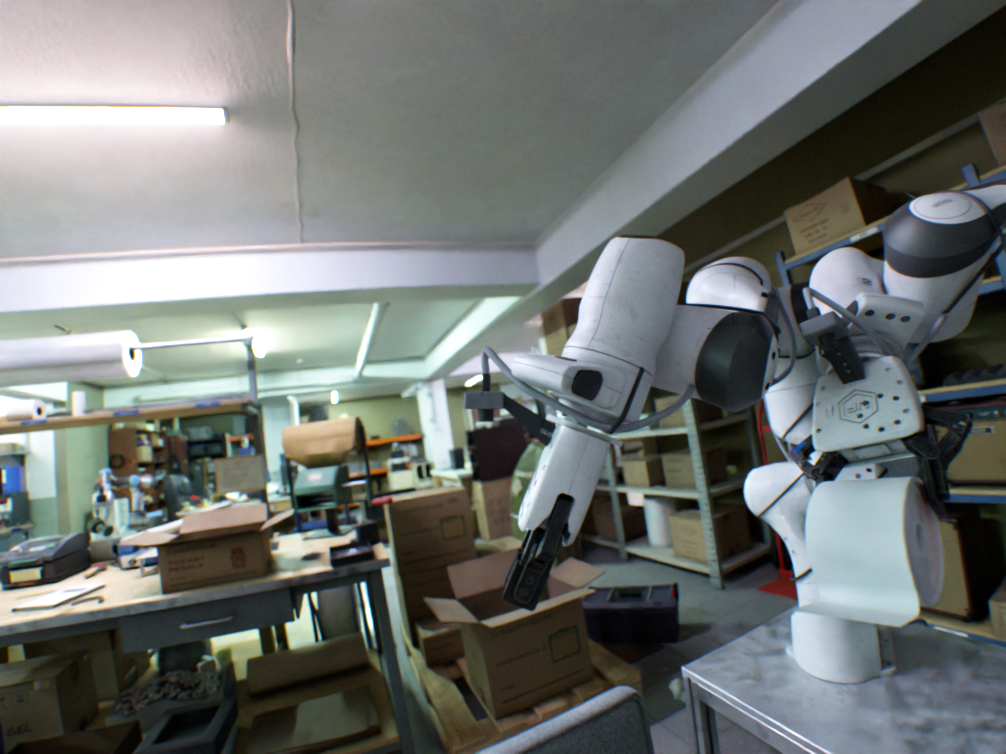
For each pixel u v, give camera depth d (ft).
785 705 1.968
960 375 4.848
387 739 4.061
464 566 6.105
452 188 8.312
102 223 6.896
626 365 1.188
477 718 5.412
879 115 6.159
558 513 1.145
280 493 14.971
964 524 4.765
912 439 1.096
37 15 3.355
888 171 6.193
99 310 7.916
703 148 6.147
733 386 1.232
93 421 5.174
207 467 26.906
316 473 6.009
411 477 24.557
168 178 6.228
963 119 5.127
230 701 4.256
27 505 14.026
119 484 7.304
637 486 10.747
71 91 4.265
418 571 7.271
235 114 5.316
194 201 6.981
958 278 1.189
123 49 3.969
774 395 2.411
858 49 3.960
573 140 7.284
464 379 30.496
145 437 20.610
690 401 8.593
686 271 10.711
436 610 5.122
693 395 1.389
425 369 24.766
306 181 7.186
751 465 9.457
